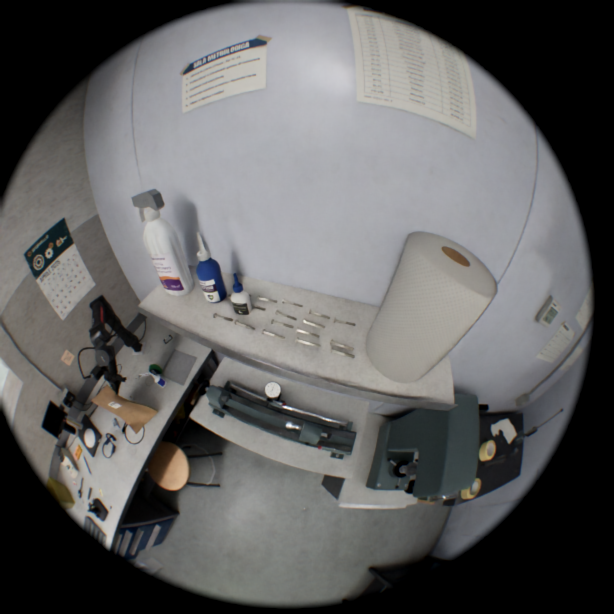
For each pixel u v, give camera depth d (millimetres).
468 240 232
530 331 224
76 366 552
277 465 1128
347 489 604
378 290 393
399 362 249
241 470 1079
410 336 215
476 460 216
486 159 117
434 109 111
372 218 296
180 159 313
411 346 220
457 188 187
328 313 405
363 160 232
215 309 415
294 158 267
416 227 271
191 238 480
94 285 664
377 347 288
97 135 237
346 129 203
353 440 627
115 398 473
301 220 349
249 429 724
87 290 621
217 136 262
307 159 262
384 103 144
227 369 948
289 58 116
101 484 250
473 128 92
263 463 1137
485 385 445
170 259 368
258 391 865
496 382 408
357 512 756
